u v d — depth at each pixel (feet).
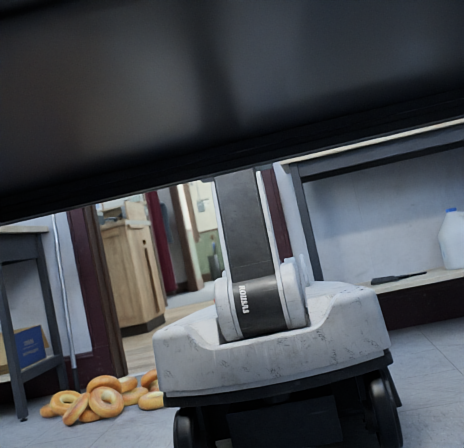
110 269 14.994
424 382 5.640
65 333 9.286
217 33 1.666
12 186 3.320
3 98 1.822
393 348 7.340
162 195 29.650
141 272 15.389
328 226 8.751
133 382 7.624
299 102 2.767
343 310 4.049
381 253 8.620
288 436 4.115
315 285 5.249
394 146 7.410
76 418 6.838
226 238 4.429
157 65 1.825
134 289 14.849
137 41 1.598
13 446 6.574
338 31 1.874
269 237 4.404
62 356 9.109
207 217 35.273
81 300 9.271
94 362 9.120
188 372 4.133
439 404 4.931
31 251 8.942
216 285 4.343
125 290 14.910
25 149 2.530
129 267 14.894
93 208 9.589
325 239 8.749
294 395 4.221
